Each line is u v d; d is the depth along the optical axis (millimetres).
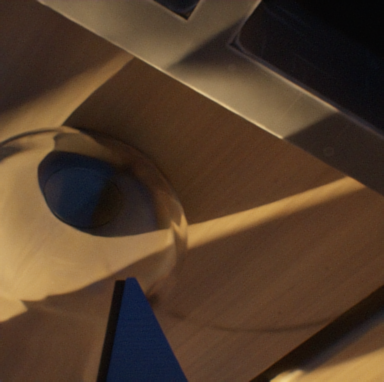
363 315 229
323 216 203
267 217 205
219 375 246
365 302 232
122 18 118
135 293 138
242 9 115
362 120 126
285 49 127
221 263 216
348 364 237
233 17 116
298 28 133
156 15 117
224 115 186
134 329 126
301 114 125
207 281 221
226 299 225
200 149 193
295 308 225
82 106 188
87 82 184
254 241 210
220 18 116
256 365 242
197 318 231
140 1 116
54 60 181
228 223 207
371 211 200
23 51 180
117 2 116
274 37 127
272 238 209
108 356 122
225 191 201
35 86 186
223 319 230
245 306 226
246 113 126
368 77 135
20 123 193
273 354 238
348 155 129
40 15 174
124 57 179
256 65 120
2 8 174
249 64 120
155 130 191
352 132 126
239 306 226
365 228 204
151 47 120
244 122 187
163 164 197
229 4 115
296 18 134
